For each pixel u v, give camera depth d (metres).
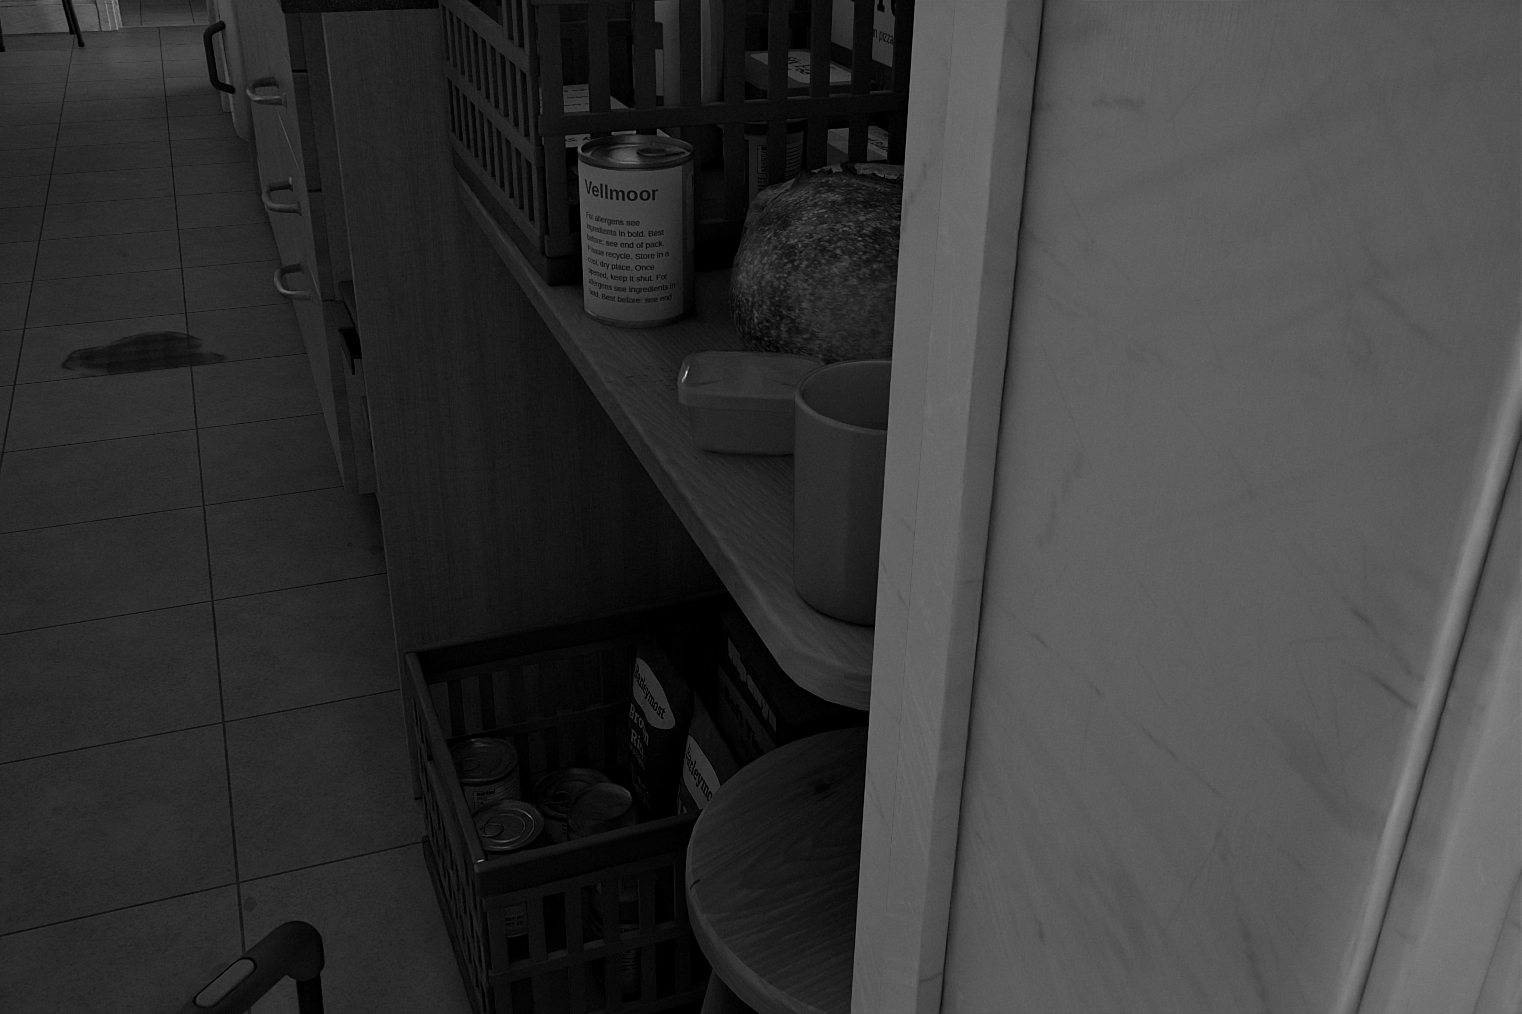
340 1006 1.424
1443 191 0.264
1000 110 0.384
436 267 1.430
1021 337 0.412
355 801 1.695
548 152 0.991
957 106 0.404
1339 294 0.292
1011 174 0.394
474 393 1.502
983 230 0.401
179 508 2.316
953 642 0.461
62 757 1.756
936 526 0.456
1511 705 0.283
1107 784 0.404
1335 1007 0.328
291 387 2.748
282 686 1.894
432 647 1.467
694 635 1.587
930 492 0.457
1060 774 0.428
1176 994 0.388
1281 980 0.344
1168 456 0.355
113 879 1.574
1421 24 0.263
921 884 0.511
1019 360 0.415
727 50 1.006
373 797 1.702
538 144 0.997
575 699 1.565
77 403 2.663
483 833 1.382
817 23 1.022
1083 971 0.433
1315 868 0.326
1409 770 0.297
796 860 0.956
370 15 1.308
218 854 1.611
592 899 1.312
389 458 1.501
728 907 0.916
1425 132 0.266
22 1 5.679
